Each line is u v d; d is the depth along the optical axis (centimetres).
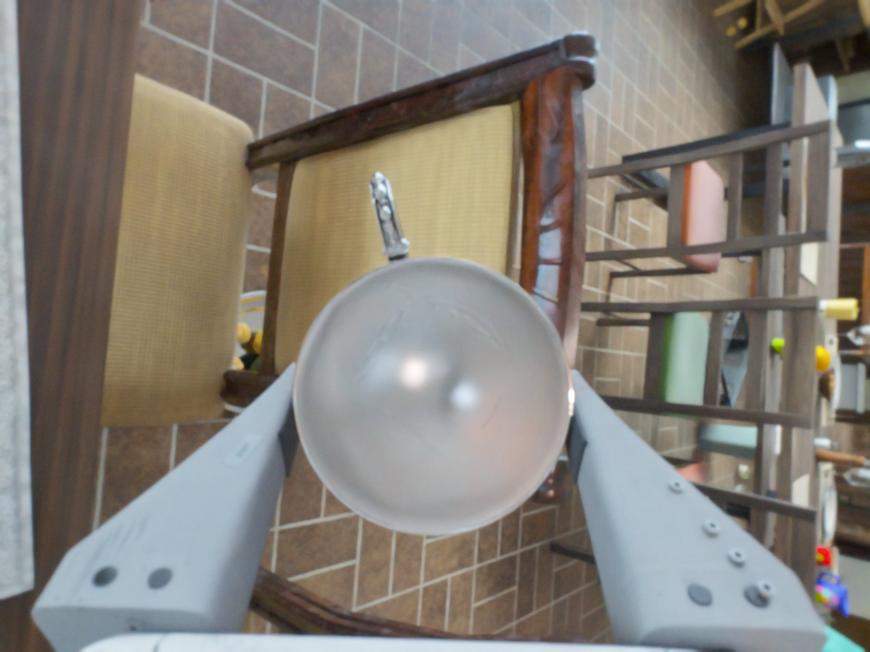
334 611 69.8
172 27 115.3
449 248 57.1
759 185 291.4
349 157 65.7
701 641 10.6
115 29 38.9
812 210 174.2
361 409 20.2
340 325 18.5
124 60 39.4
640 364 289.2
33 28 35.5
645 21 286.5
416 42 166.8
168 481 13.1
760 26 407.2
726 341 346.2
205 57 120.4
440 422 21.0
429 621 175.3
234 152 75.6
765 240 183.3
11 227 34.5
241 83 126.6
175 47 115.8
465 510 17.2
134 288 66.4
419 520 16.7
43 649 36.5
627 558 11.7
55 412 36.7
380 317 20.0
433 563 176.2
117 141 39.1
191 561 11.2
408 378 21.4
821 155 173.6
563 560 235.2
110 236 38.9
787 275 210.8
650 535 11.9
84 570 11.0
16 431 34.9
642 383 291.5
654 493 13.0
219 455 13.8
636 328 284.8
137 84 66.9
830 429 266.3
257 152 76.5
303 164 70.2
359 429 19.7
